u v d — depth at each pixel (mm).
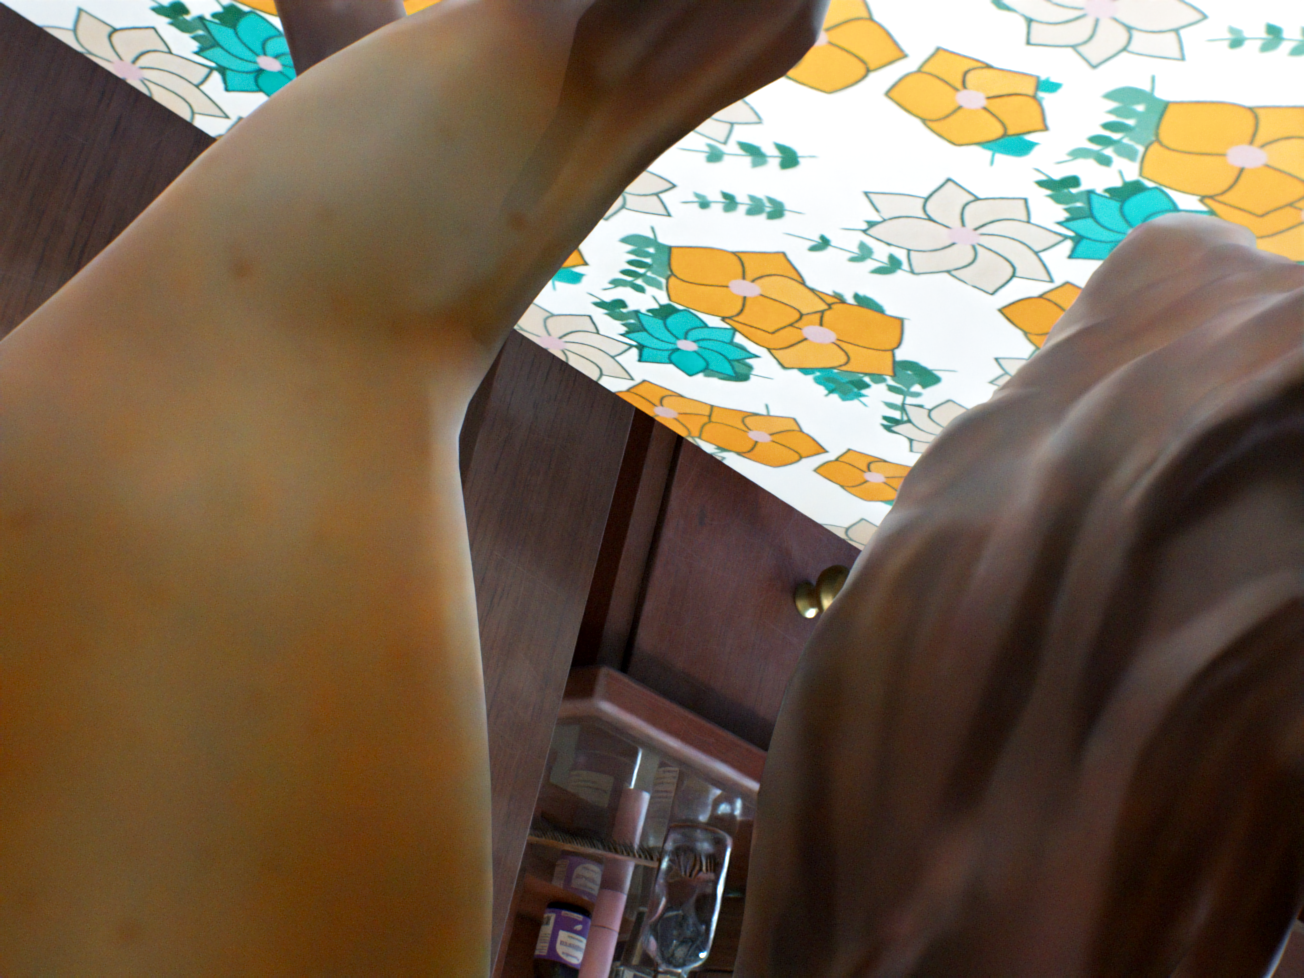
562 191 96
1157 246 134
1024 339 705
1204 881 103
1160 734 104
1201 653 106
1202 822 104
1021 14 553
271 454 86
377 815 82
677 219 686
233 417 86
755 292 717
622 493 1186
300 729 81
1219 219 142
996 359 721
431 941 83
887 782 106
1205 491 112
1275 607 108
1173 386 119
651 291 733
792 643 1243
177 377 87
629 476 1188
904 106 602
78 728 80
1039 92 582
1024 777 105
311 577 84
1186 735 105
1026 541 110
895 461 811
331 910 80
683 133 99
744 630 1216
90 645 81
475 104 95
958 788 105
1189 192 608
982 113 596
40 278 754
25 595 82
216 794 80
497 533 875
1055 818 104
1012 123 597
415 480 89
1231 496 113
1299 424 115
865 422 787
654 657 1164
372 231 92
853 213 659
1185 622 108
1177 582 109
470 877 85
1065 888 102
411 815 83
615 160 97
